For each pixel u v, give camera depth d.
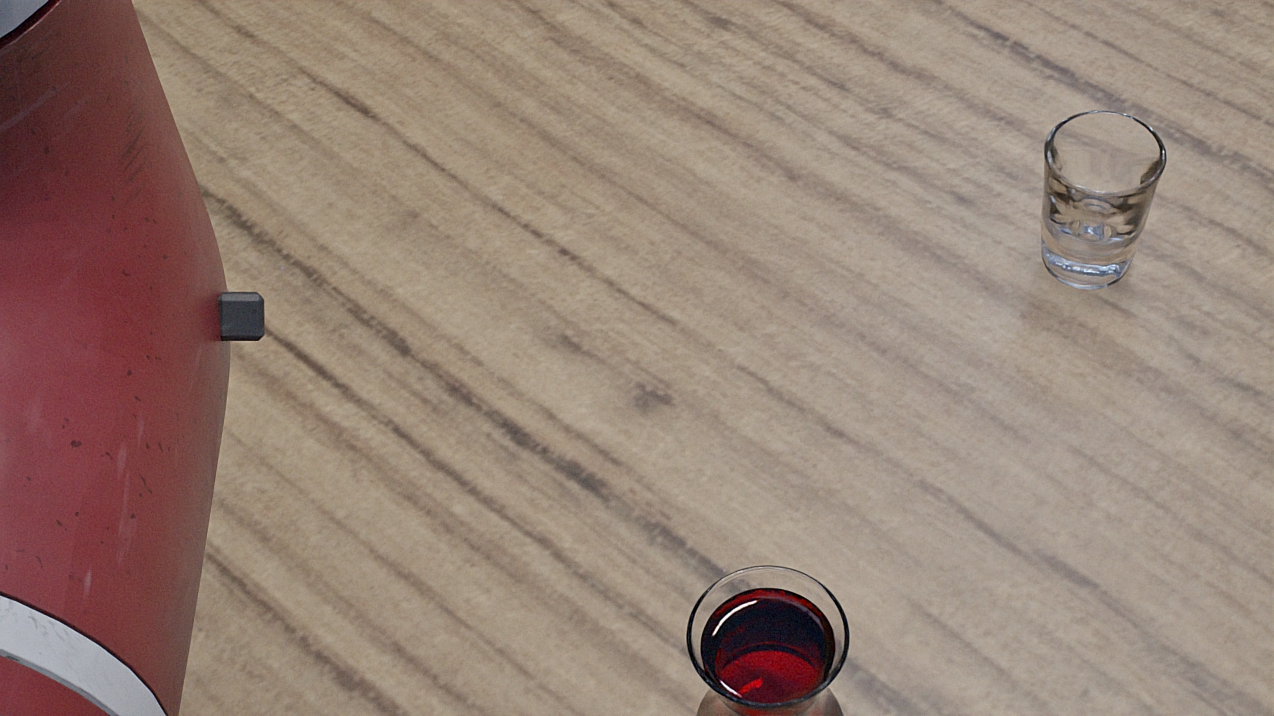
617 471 0.840
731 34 1.018
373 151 0.981
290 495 0.845
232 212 0.960
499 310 0.905
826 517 0.817
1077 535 0.801
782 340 0.881
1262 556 0.788
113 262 0.421
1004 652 0.769
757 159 0.957
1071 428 0.837
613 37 1.023
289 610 0.806
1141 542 0.797
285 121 1.000
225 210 0.961
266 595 0.812
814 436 0.844
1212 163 0.932
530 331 0.895
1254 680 0.753
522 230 0.937
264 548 0.828
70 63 0.400
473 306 0.908
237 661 0.792
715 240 0.924
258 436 0.867
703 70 1.002
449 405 0.871
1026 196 0.927
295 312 0.914
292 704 0.777
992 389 0.854
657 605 0.795
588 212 0.942
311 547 0.826
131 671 0.390
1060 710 0.750
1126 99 0.965
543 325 0.897
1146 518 0.804
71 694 0.370
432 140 0.983
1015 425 0.840
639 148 0.968
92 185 0.416
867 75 0.990
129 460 0.409
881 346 0.874
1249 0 1.005
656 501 0.828
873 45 1.004
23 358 0.398
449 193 0.957
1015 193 0.929
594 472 0.841
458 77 1.012
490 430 0.860
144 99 0.433
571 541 0.818
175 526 0.421
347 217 0.952
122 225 0.424
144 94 0.433
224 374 0.472
